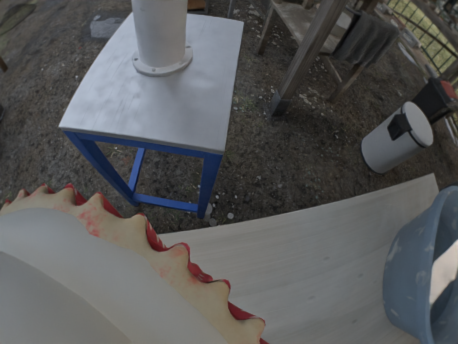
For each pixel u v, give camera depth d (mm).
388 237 219
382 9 1851
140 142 362
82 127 331
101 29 1289
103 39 1247
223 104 386
